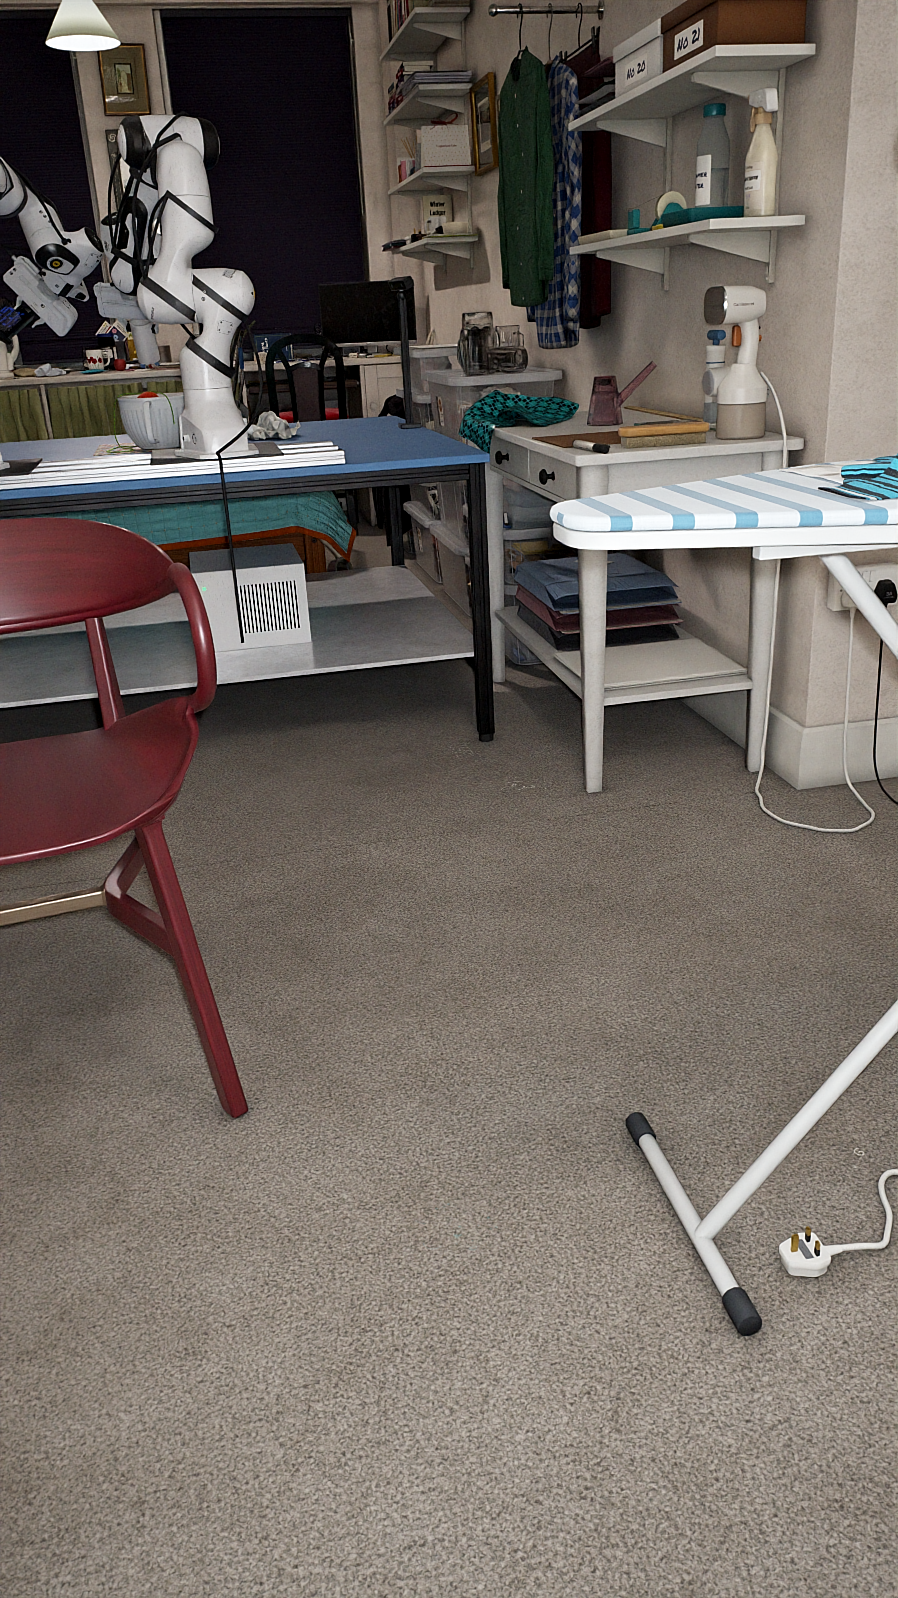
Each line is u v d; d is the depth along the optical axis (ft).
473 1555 3.417
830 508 3.243
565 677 8.993
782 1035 5.734
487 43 14.327
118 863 5.924
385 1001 6.193
